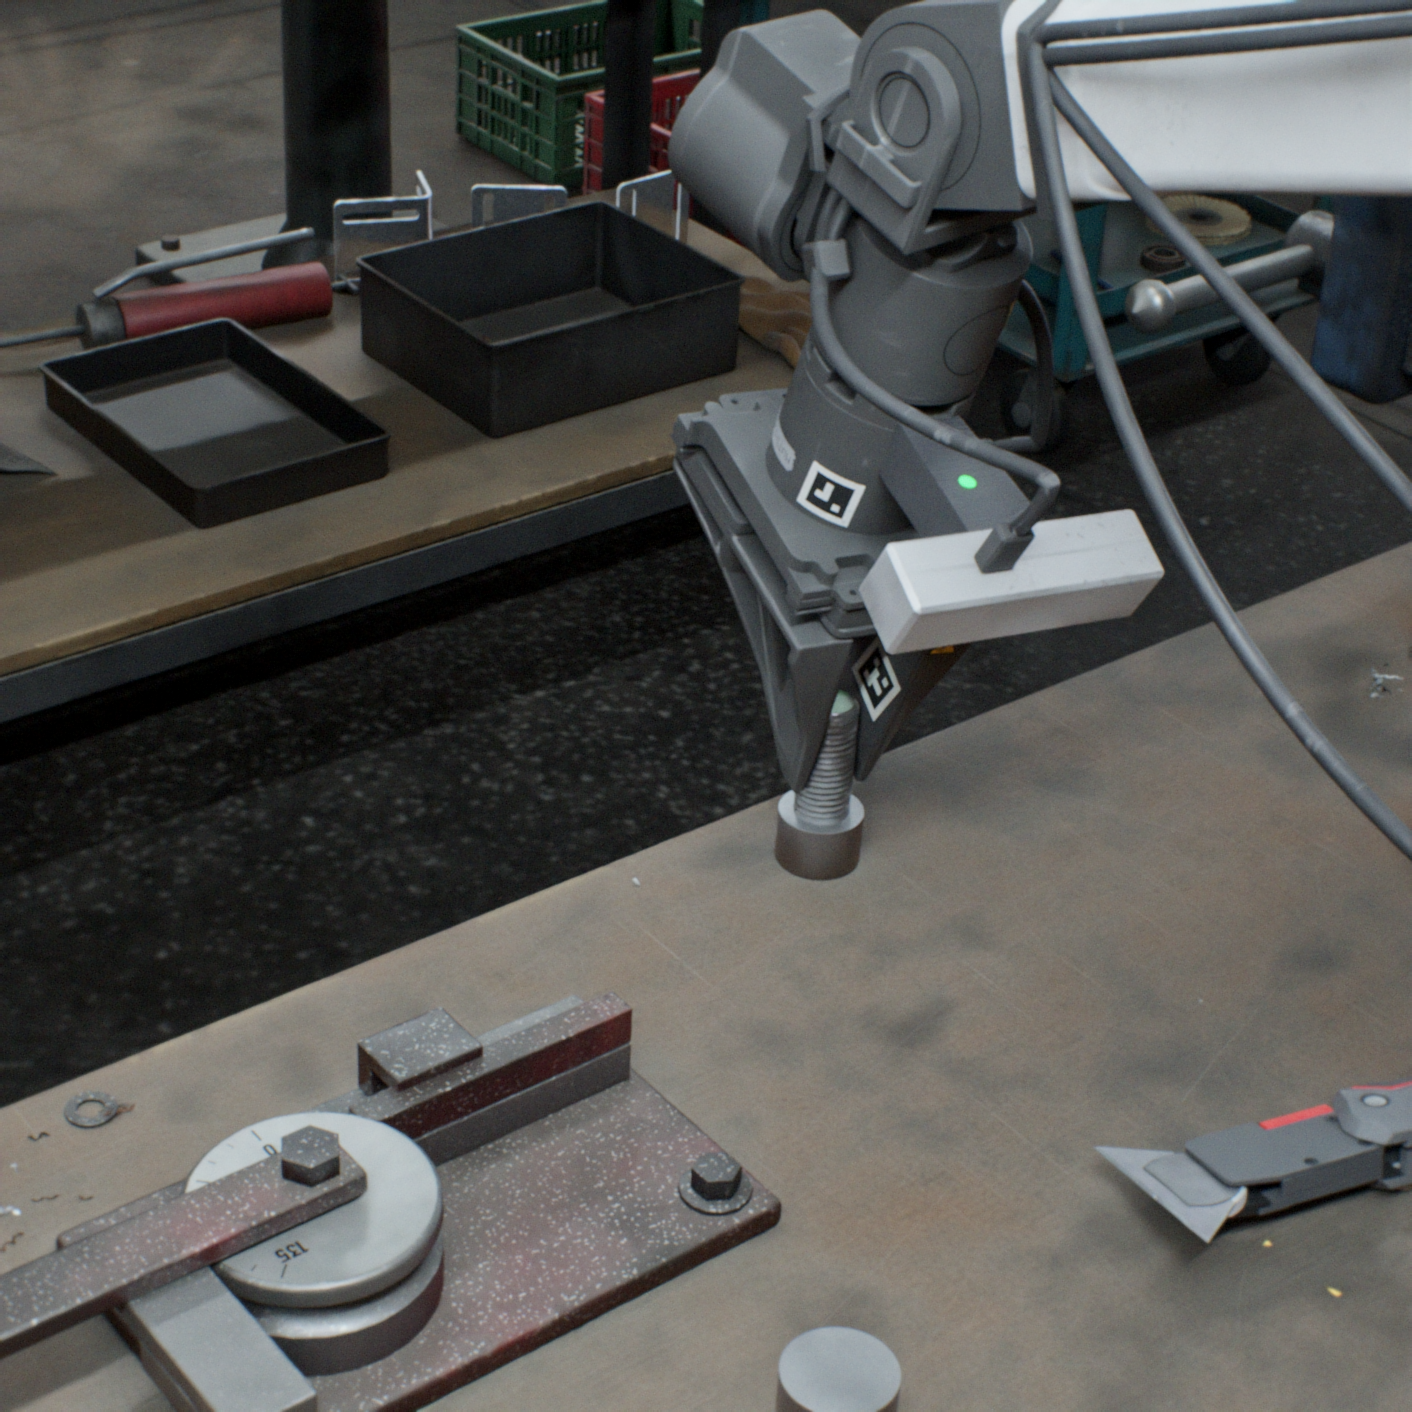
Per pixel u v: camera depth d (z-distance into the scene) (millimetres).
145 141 3881
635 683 2711
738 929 935
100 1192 810
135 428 2598
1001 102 759
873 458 867
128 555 2395
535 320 2854
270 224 3568
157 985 2270
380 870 2423
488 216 3713
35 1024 2220
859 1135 848
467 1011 890
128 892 2377
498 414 2605
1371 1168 825
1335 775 676
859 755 953
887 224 798
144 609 2318
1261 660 685
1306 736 679
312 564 2401
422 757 2580
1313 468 3190
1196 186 731
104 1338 761
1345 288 1225
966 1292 793
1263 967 932
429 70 4193
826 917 944
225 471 2534
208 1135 834
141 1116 839
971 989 913
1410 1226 826
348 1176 744
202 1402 687
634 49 3107
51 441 2570
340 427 2592
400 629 2777
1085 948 936
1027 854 982
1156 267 3140
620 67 3111
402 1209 749
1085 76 739
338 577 2420
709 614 2834
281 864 2423
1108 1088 874
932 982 916
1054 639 2826
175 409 2637
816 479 879
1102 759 1038
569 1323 767
